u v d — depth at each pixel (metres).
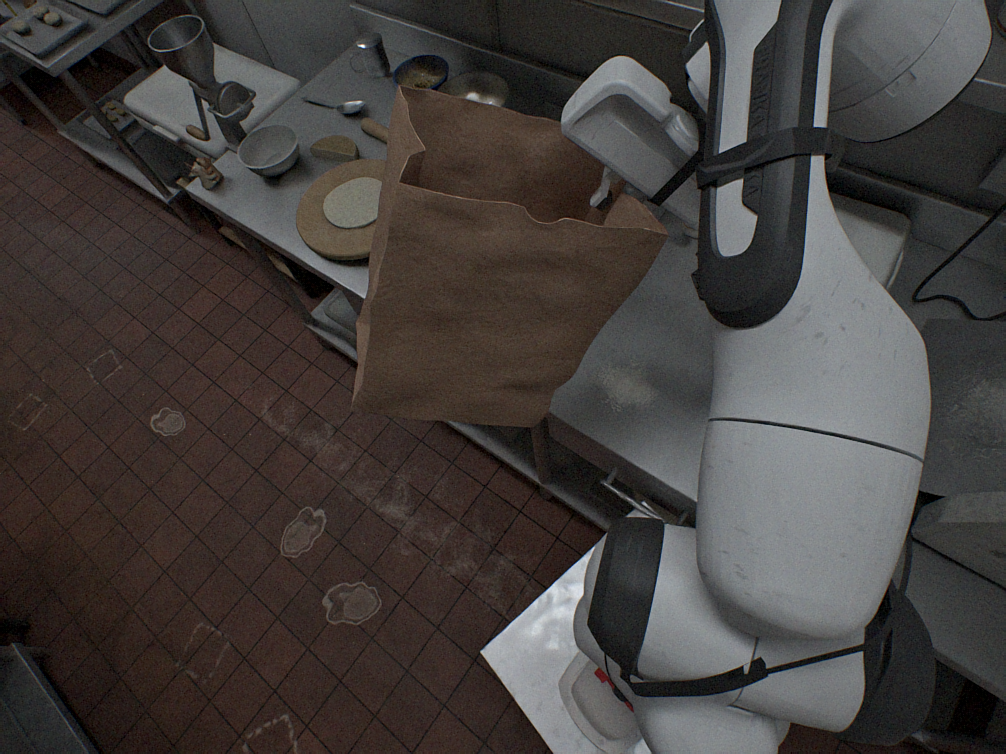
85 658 1.865
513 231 0.488
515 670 0.978
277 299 2.475
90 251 2.795
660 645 0.360
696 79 0.444
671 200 0.538
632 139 0.497
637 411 1.044
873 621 0.325
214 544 1.987
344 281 1.293
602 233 0.494
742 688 0.349
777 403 0.292
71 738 1.617
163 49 1.330
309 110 1.611
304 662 1.763
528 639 0.998
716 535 0.307
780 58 0.281
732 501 0.300
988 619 0.818
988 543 0.763
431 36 1.541
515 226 0.484
